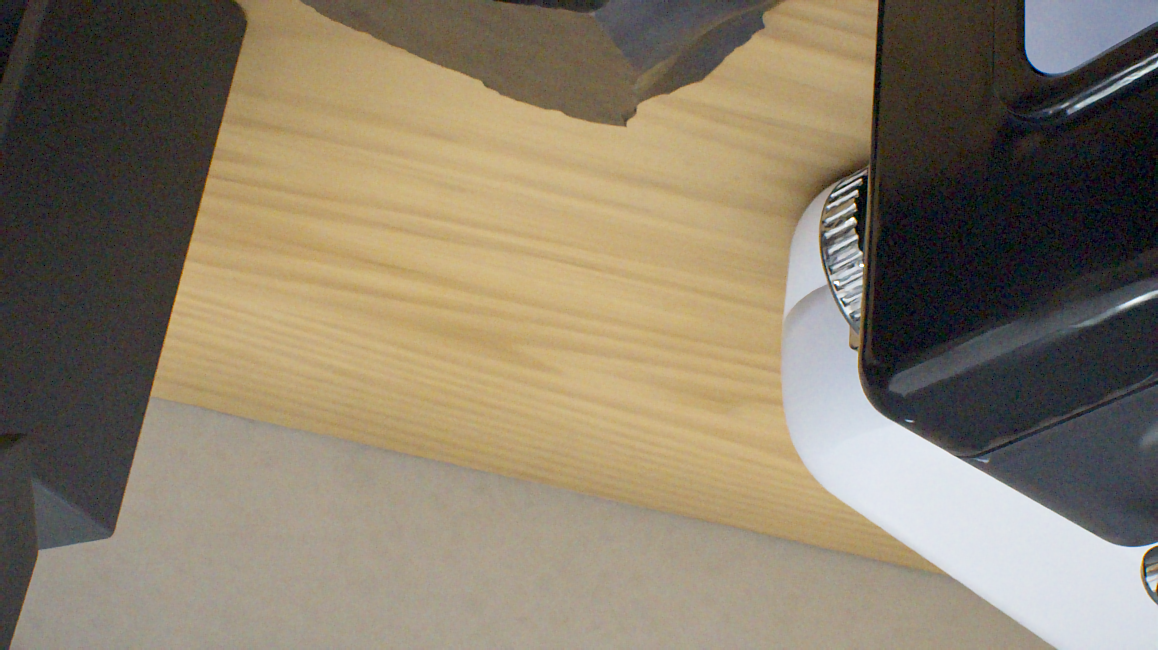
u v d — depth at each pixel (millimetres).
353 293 372
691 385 385
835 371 301
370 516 415
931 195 190
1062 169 176
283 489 413
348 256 362
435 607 409
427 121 326
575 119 322
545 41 272
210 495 408
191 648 392
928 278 185
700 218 340
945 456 294
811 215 321
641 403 393
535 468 420
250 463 414
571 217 344
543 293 365
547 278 360
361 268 365
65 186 267
